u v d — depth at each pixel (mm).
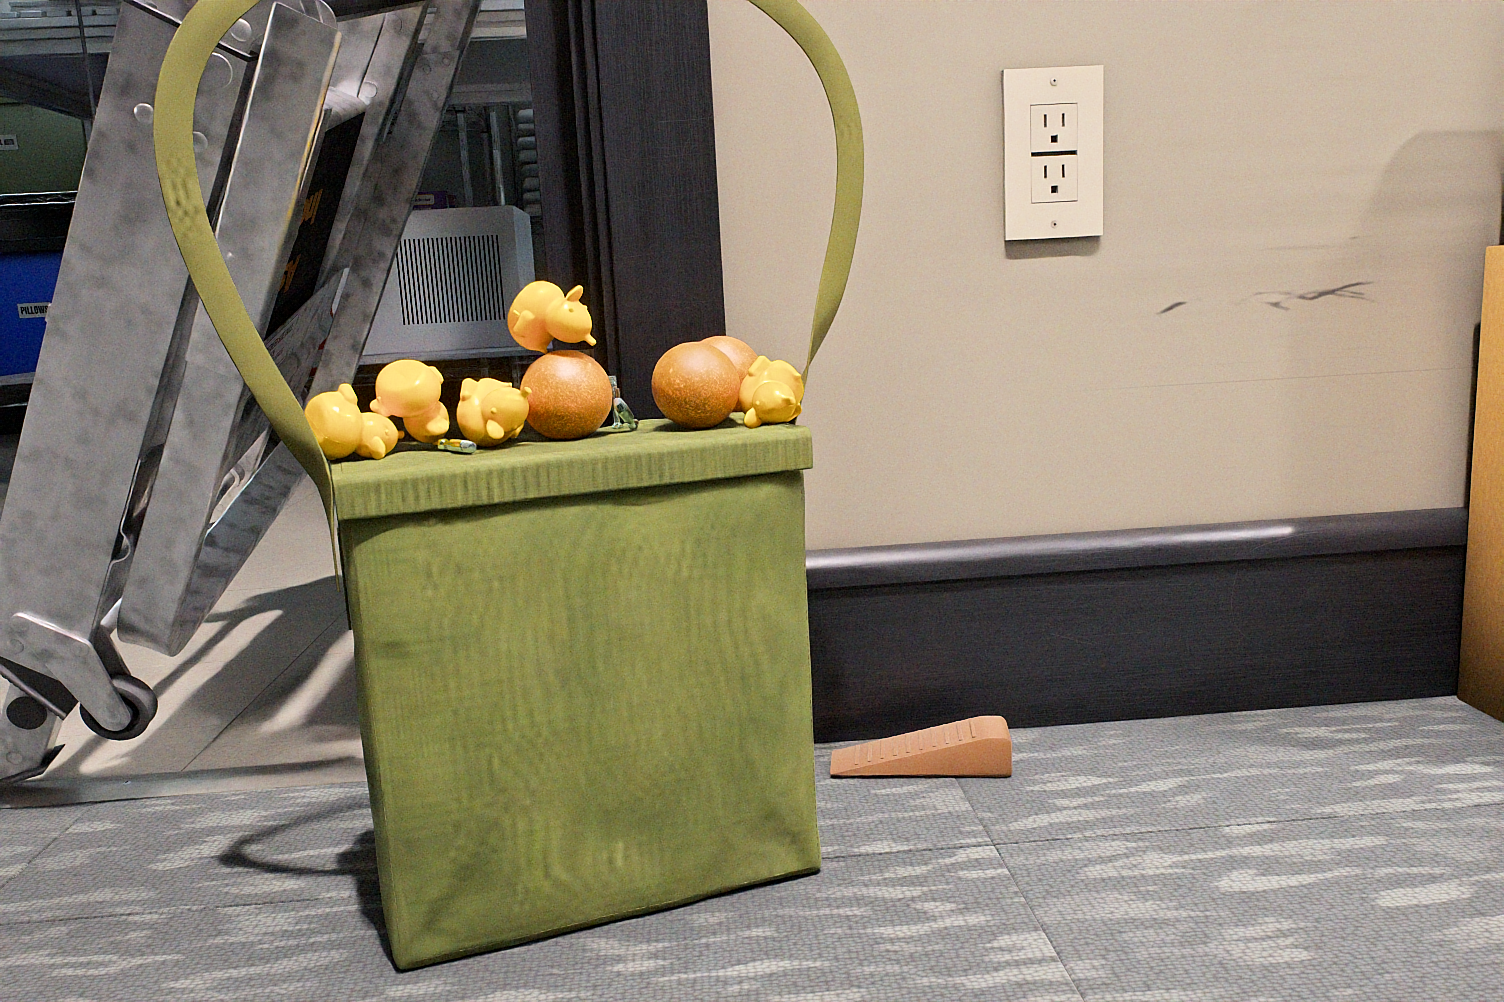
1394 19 809
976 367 835
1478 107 824
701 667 618
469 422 600
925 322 827
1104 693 869
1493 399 822
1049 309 831
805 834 661
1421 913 600
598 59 764
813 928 616
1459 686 878
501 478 565
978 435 844
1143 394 847
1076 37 798
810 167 802
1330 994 538
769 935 612
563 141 912
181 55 532
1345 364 852
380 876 592
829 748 853
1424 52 815
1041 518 859
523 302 607
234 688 1063
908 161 806
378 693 566
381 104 1046
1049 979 561
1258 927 595
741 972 580
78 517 725
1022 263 824
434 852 585
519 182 3619
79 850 754
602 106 769
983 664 859
